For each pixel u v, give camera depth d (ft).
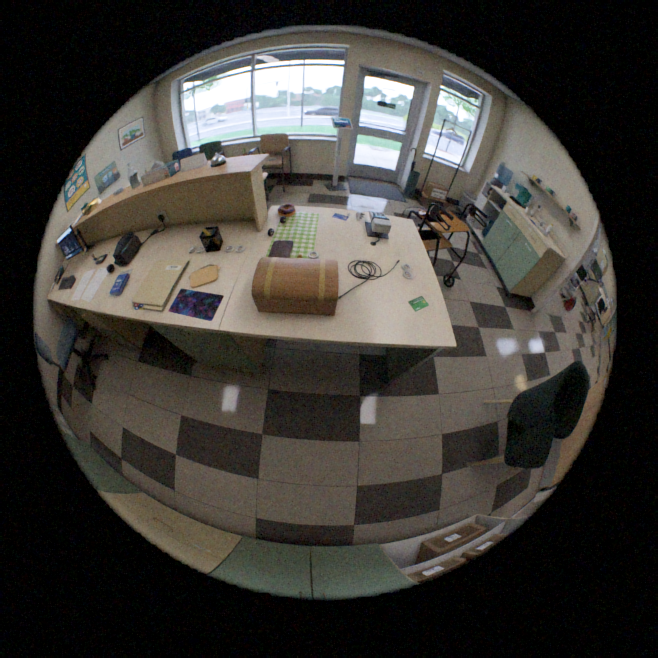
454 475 3.082
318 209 3.673
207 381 4.062
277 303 2.188
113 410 3.118
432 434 3.687
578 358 4.649
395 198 9.325
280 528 2.444
